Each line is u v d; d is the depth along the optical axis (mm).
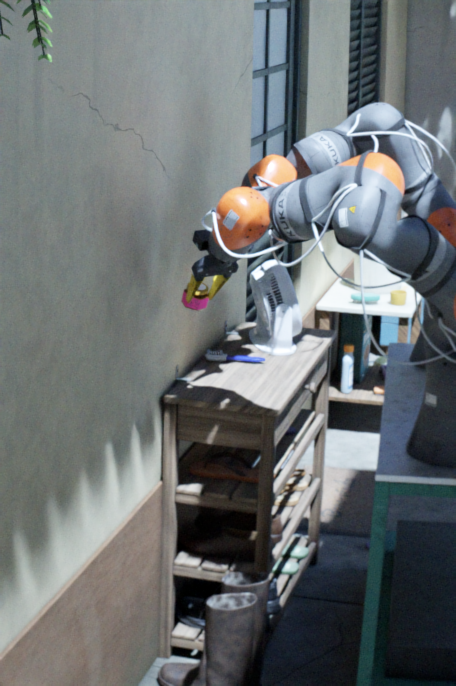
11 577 2489
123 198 3008
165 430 3370
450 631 3090
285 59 4833
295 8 4888
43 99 2533
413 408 3299
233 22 3856
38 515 2610
